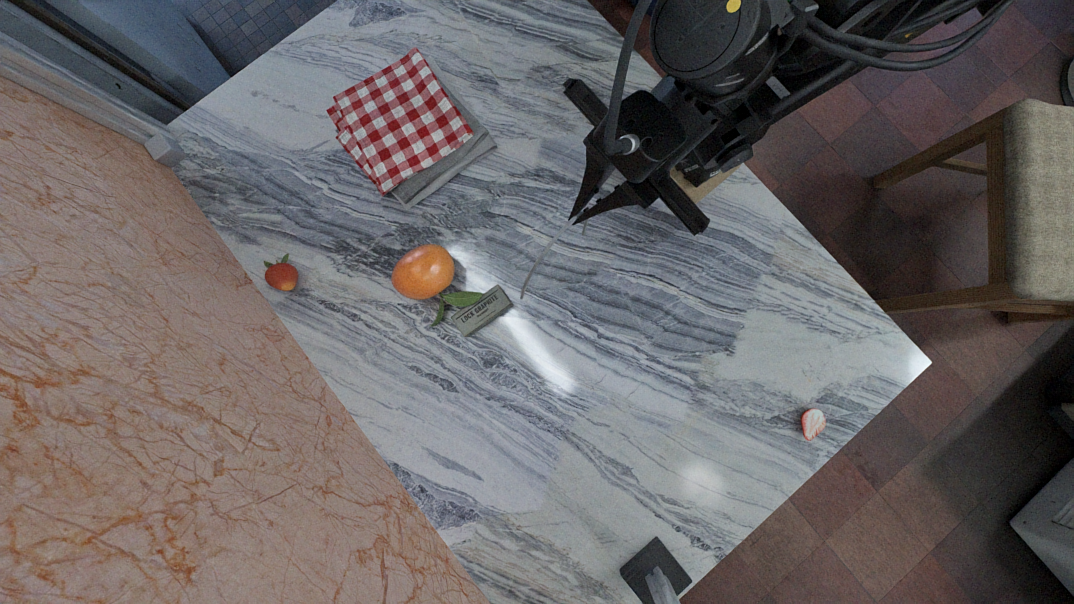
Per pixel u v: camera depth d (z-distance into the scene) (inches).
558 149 21.80
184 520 10.12
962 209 54.32
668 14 9.43
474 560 19.12
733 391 19.99
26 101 15.80
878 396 19.85
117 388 11.02
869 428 50.74
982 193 54.57
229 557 10.42
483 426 19.94
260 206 21.62
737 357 20.20
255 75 22.65
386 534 16.17
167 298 15.01
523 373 20.25
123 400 10.93
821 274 20.70
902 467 50.08
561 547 19.15
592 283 20.80
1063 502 45.71
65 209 13.77
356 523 15.19
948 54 11.10
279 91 22.50
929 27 14.87
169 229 18.06
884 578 48.40
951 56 11.12
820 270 20.72
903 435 50.56
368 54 22.72
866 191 54.84
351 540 14.38
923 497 49.55
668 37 9.53
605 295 20.71
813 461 19.49
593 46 22.58
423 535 18.21
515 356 20.37
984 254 53.46
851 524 49.27
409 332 20.61
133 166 19.06
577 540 19.18
